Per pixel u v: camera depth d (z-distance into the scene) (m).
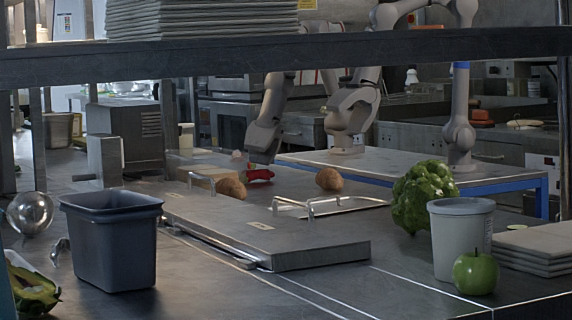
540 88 4.640
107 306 1.443
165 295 1.492
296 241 1.682
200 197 2.269
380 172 2.645
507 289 1.378
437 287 1.425
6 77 1.066
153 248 1.534
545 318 1.316
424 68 5.624
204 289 1.516
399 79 5.898
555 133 3.517
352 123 2.532
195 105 6.507
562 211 1.722
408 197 1.808
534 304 1.307
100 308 1.433
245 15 1.234
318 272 1.582
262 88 5.633
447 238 1.436
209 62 1.144
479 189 2.384
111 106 3.024
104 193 1.695
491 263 1.348
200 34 1.209
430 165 1.819
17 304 1.371
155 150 3.039
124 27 1.295
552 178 3.412
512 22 4.803
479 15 5.066
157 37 1.196
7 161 2.779
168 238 1.961
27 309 1.381
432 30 1.243
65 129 4.107
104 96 9.826
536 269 1.444
